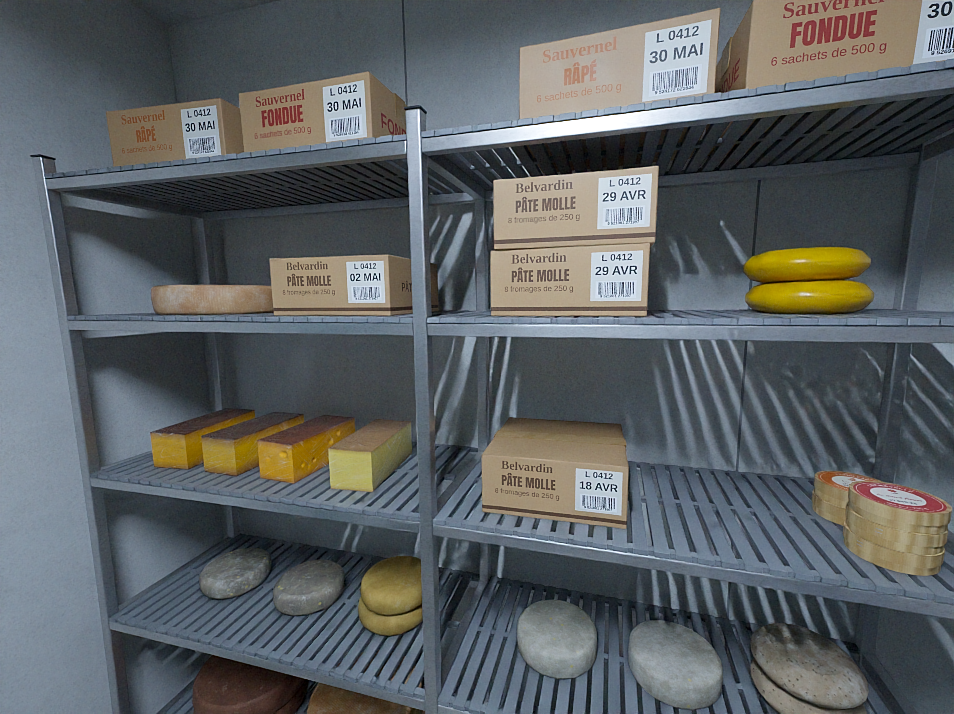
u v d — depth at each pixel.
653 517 0.915
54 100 1.199
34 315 1.167
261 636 1.166
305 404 1.548
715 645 1.120
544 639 1.061
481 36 1.212
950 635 1.103
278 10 1.368
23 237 1.142
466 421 1.385
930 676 1.128
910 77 0.609
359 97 0.923
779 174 1.017
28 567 1.175
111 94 1.327
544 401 1.305
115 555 1.373
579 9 1.136
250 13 1.395
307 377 1.530
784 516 0.918
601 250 0.803
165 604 1.301
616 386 1.240
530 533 0.860
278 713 1.343
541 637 1.067
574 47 0.800
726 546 0.810
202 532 1.656
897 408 1.015
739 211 1.098
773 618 1.211
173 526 1.547
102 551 1.227
